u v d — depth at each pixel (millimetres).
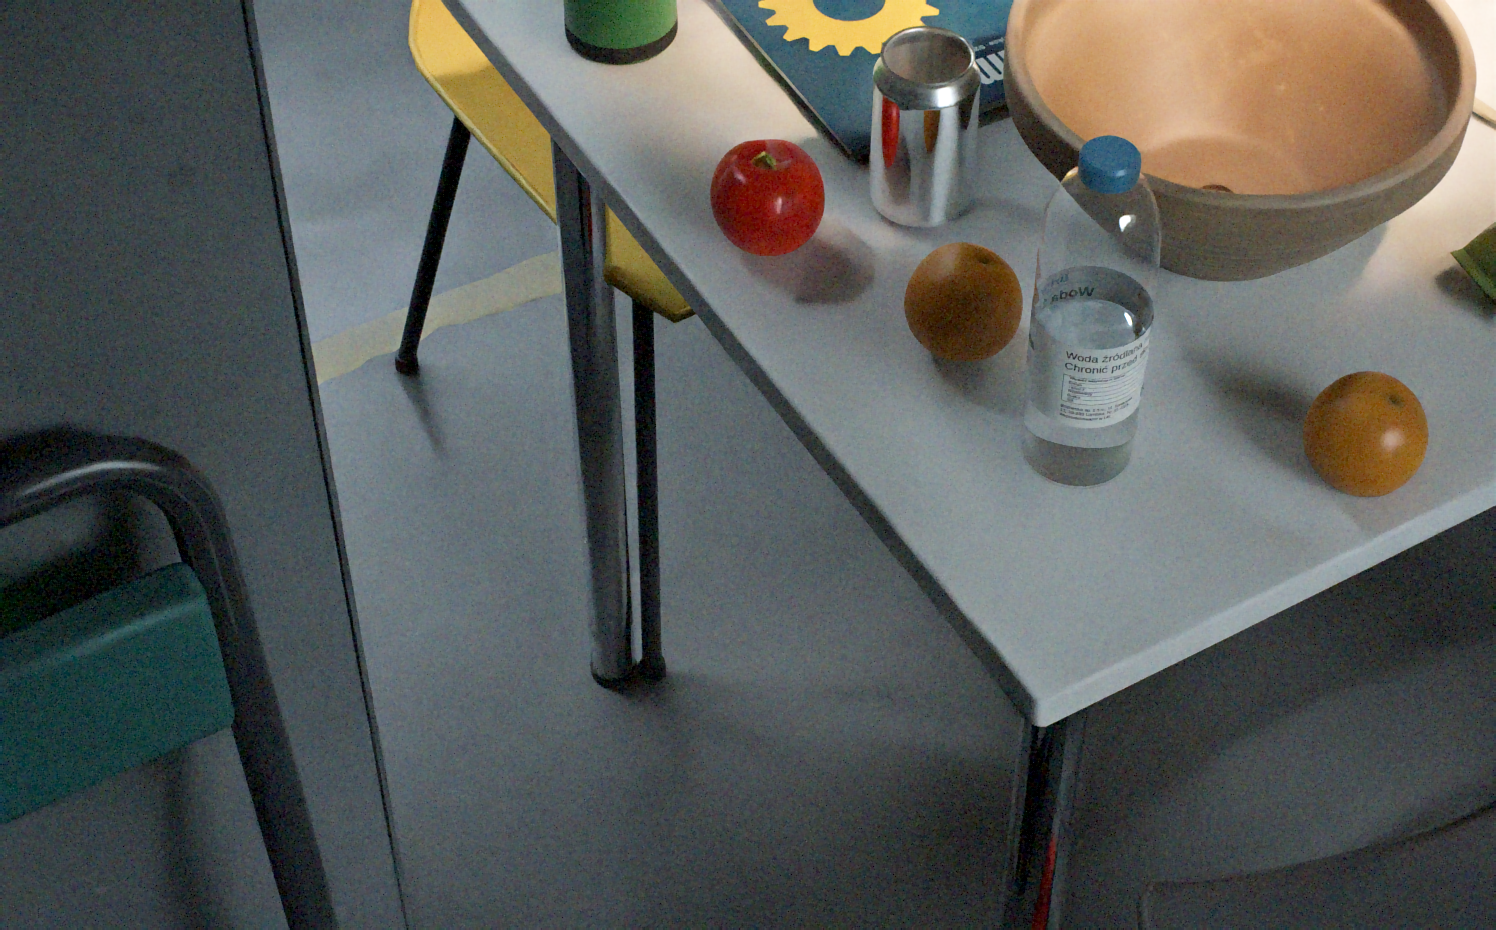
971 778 2302
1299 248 1550
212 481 1296
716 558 2475
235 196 1189
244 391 1268
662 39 1785
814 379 1585
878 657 2394
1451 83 1601
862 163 1718
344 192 2828
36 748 1215
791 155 1632
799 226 1625
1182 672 2380
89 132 1124
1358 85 1679
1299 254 1563
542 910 2210
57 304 1175
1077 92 1682
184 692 1243
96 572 1294
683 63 1789
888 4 1816
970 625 1460
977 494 1521
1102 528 1503
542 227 2788
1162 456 1541
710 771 2308
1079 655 1440
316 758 1476
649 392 2207
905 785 2297
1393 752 2318
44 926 1447
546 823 2271
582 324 2049
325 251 2764
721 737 2333
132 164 1147
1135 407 1486
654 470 2252
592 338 2059
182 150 1157
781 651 2399
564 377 2637
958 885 2226
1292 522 1506
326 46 2999
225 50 1134
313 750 1470
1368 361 1594
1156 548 1493
